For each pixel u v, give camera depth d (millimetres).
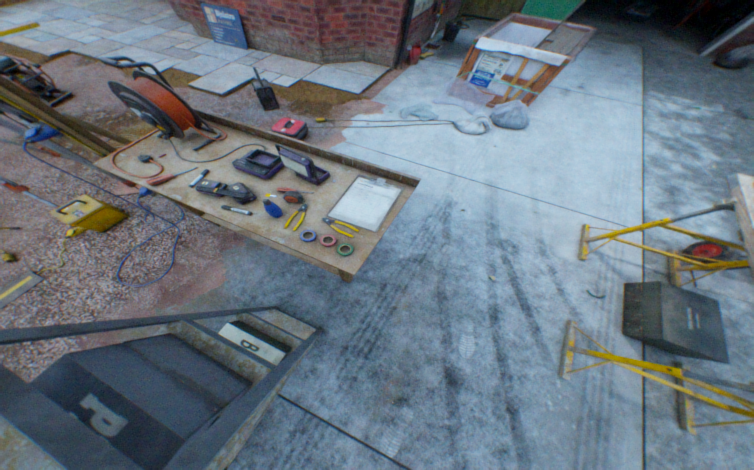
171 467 233
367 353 1320
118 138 1172
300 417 1164
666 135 2440
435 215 1839
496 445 1123
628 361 1038
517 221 1823
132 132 2297
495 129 2440
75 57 3097
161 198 1878
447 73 3056
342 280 1544
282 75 2866
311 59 3008
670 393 1246
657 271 1620
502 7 3856
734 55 3166
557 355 1333
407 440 1126
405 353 1324
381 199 889
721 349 1193
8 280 1503
